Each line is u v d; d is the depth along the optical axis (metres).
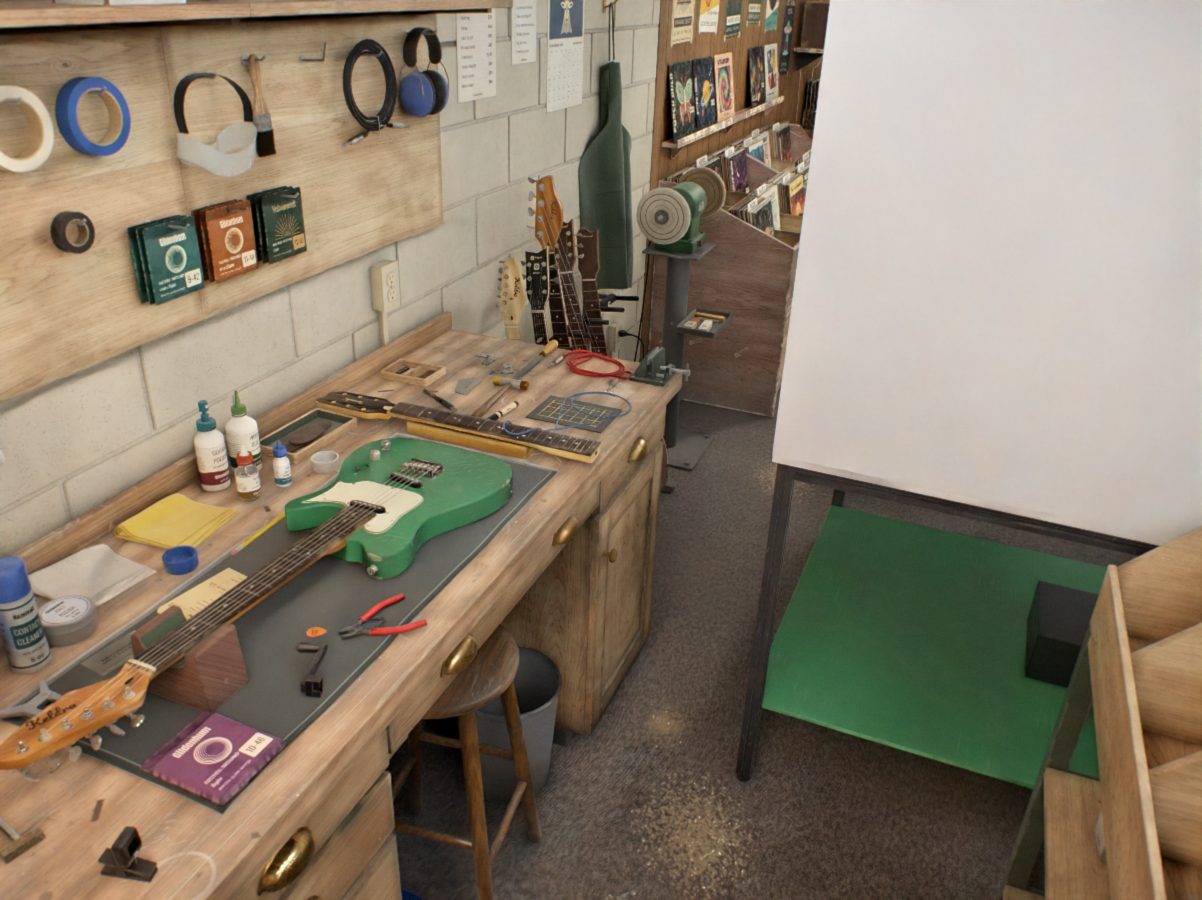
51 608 1.370
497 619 1.664
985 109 1.534
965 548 2.936
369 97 2.051
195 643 1.238
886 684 2.351
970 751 2.151
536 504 1.764
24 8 1.116
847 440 1.861
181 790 1.119
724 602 3.029
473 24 2.441
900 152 1.612
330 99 1.932
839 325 1.775
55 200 1.396
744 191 4.889
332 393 2.107
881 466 1.854
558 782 2.329
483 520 1.699
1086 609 2.434
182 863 1.032
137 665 1.181
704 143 4.624
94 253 1.479
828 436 1.874
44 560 1.506
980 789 2.350
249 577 1.382
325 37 1.879
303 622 1.417
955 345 1.704
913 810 2.284
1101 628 1.609
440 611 1.460
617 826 2.214
